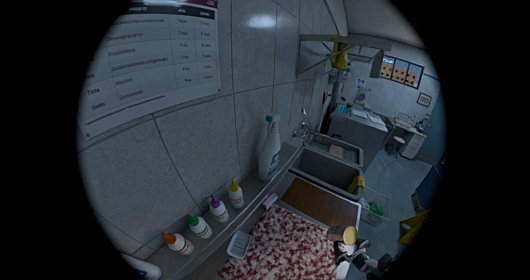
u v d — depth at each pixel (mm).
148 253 211
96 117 103
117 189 148
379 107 2606
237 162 441
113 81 111
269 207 635
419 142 1823
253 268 372
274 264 388
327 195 686
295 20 423
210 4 174
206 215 368
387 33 1566
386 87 2310
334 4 814
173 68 181
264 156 456
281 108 578
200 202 347
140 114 161
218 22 209
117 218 146
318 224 538
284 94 557
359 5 1073
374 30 1694
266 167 468
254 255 421
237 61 293
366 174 1890
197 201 335
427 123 1732
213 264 371
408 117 1979
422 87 1681
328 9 711
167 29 143
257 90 397
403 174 1759
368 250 868
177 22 149
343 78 1293
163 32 141
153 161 204
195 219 260
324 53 918
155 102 177
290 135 814
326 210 600
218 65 252
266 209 624
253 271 362
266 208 616
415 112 1990
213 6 180
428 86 1561
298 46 515
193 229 256
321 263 373
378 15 1116
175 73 187
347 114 1503
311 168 1163
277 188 748
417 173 1705
